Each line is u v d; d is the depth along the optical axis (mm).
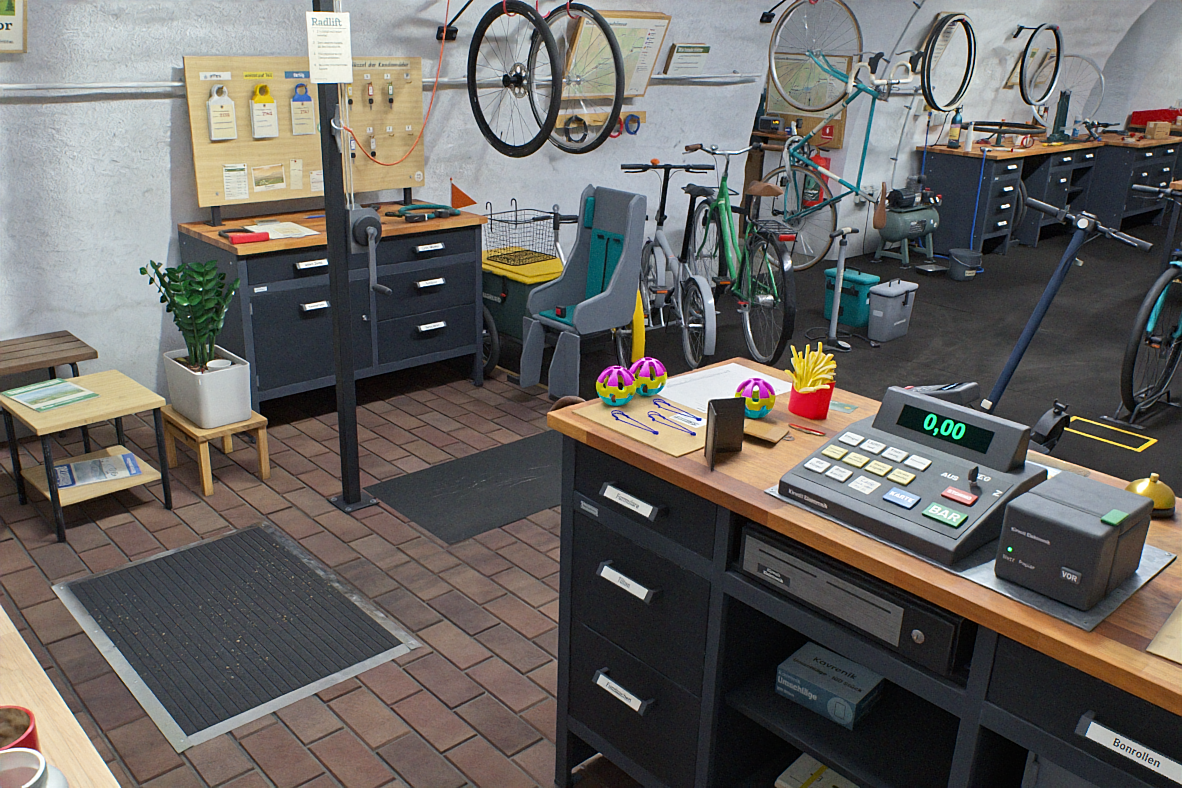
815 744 1849
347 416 3629
